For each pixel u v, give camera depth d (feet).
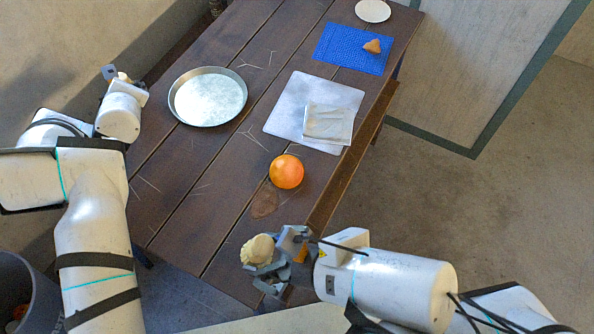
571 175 6.873
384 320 1.923
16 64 4.180
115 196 2.174
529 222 6.422
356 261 1.959
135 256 5.365
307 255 2.179
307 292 5.795
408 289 1.750
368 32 4.951
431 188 6.682
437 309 1.706
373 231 6.282
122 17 5.167
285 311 3.406
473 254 6.137
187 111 4.285
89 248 1.967
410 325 1.786
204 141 4.119
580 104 7.654
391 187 6.673
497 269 6.031
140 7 5.368
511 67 5.295
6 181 1.985
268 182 3.895
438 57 5.712
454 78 5.860
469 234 6.296
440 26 5.325
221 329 3.324
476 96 5.921
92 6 4.702
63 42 4.561
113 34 5.153
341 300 1.987
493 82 5.601
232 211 3.740
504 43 5.086
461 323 2.072
